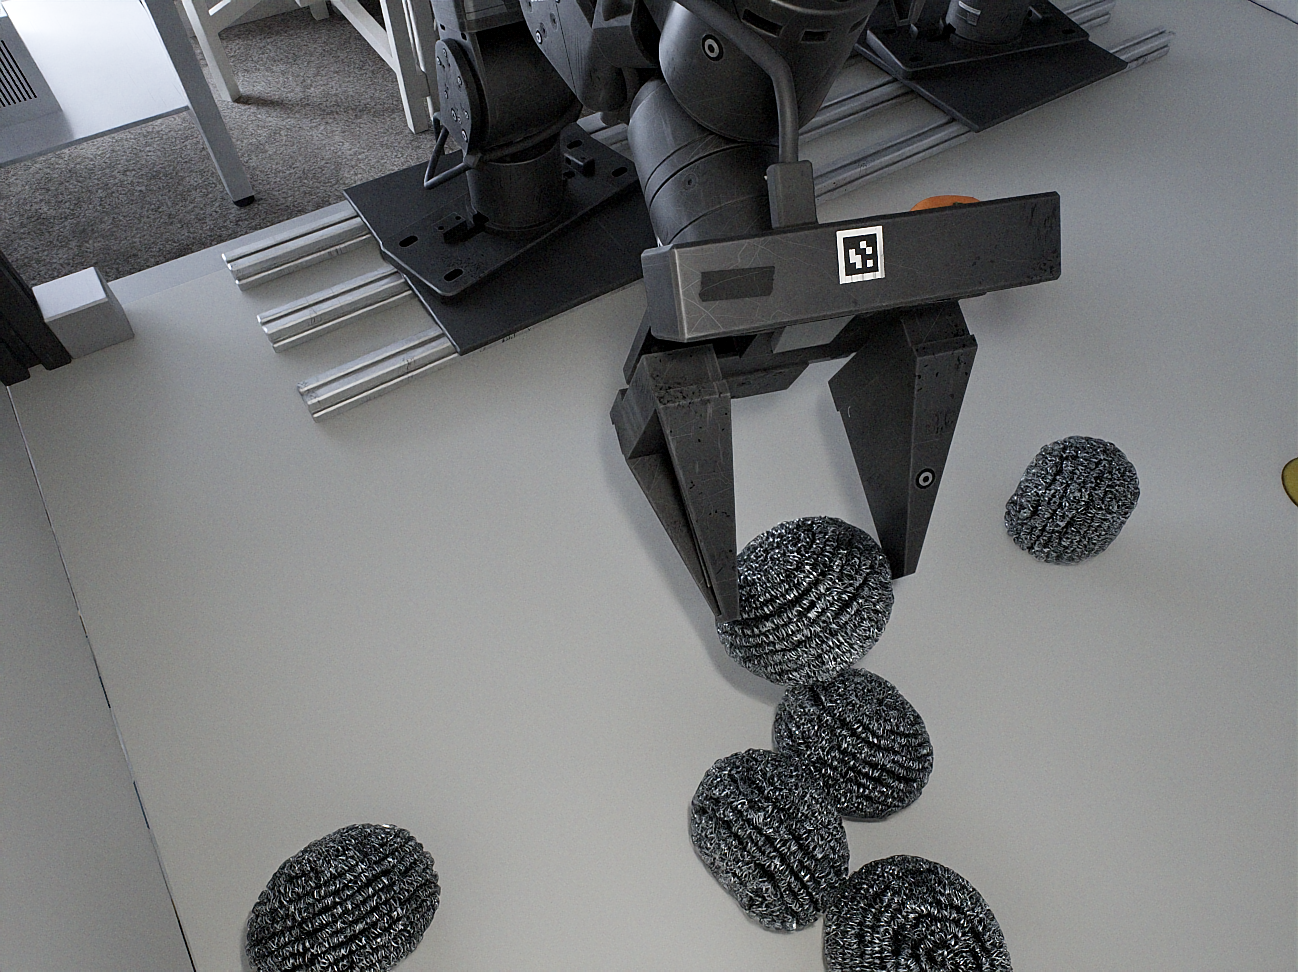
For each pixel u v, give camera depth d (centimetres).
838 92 75.7
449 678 43.7
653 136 32.3
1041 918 38.2
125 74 188.1
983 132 72.4
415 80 208.3
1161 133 73.6
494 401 54.3
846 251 23.6
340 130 218.2
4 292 49.6
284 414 53.2
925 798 41.0
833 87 76.2
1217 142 73.1
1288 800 41.5
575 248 58.9
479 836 39.4
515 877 38.5
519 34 47.4
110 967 29.5
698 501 29.1
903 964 32.6
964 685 44.4
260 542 47.9
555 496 50.3
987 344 58.5
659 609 46.3
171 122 218.0
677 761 41.7
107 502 49.1
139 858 36.5
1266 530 50.4
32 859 28.3
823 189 65.3
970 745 42.6
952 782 41.5
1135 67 79.7
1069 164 70.6
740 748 42.1
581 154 61.9
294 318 55.1
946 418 30.9
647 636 45.4
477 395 54.5
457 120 51.2
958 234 24.5
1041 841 40.0
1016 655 45.4
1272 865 39.7
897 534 33.2
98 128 176.5
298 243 59.2
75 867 30.8
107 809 36.0
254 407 53.4
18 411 52.7
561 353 56.8
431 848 39.1
